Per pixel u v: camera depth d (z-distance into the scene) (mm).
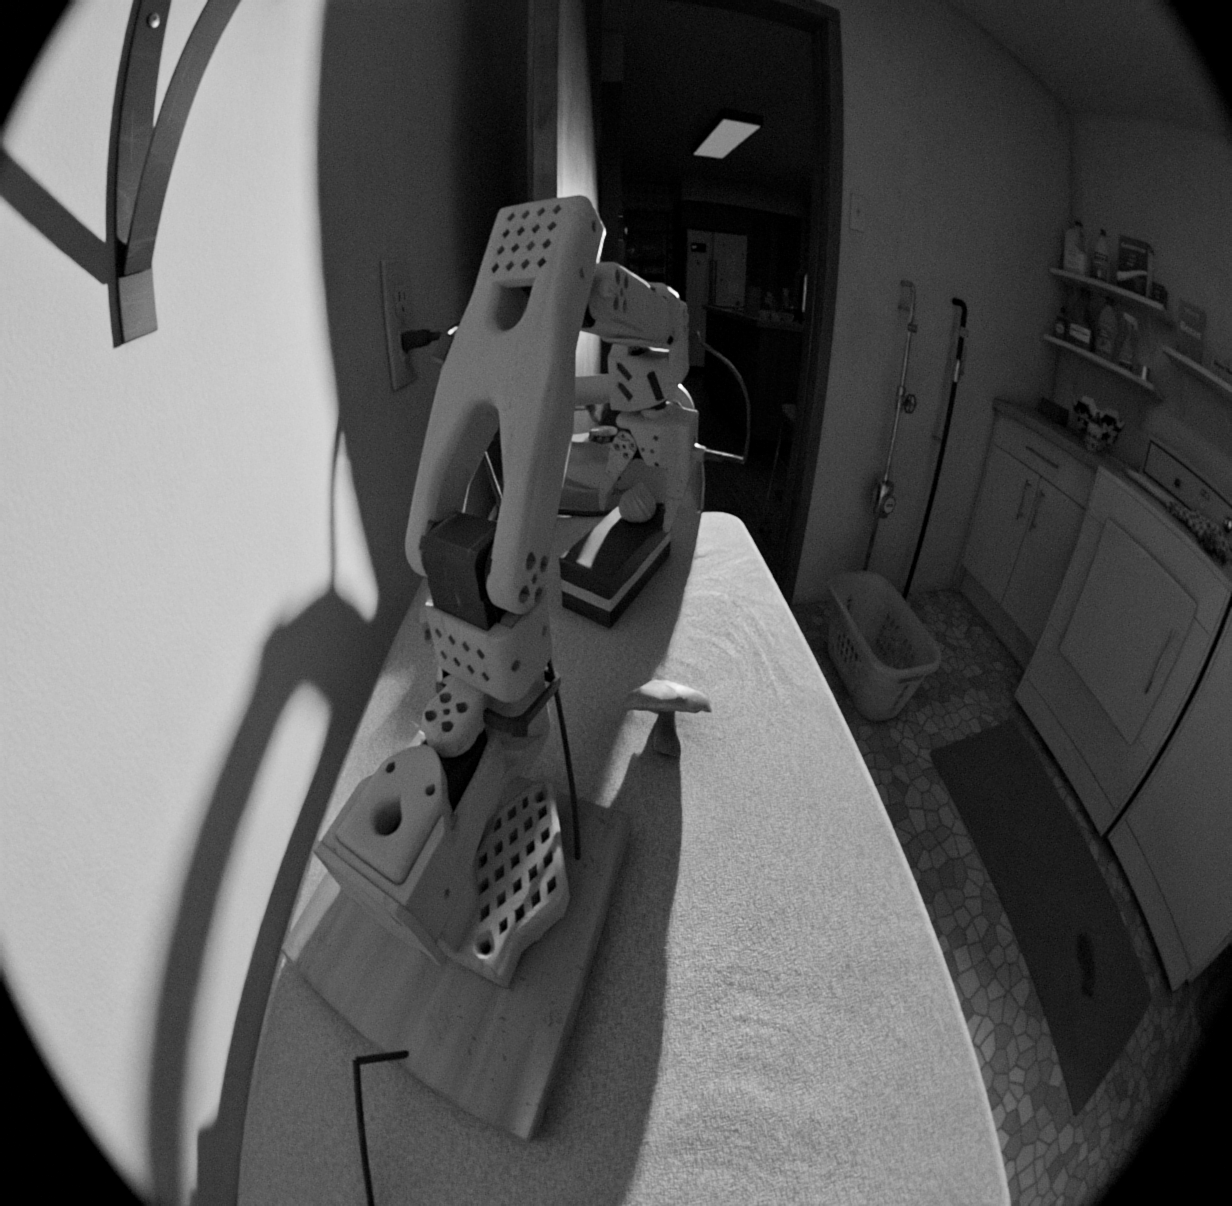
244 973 122
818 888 183
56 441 54
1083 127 724
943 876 857
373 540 359
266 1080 78
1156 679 551
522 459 146
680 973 157
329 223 243
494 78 642
